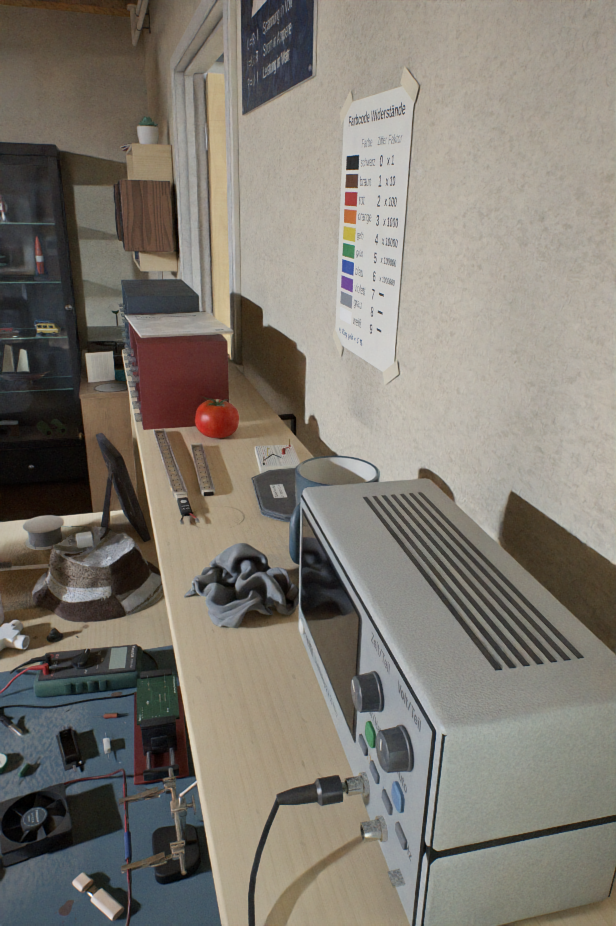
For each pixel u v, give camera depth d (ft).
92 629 4.161
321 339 3.356
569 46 1.477
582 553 1.576
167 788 2.711
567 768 0.986
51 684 3.544
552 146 1.558
